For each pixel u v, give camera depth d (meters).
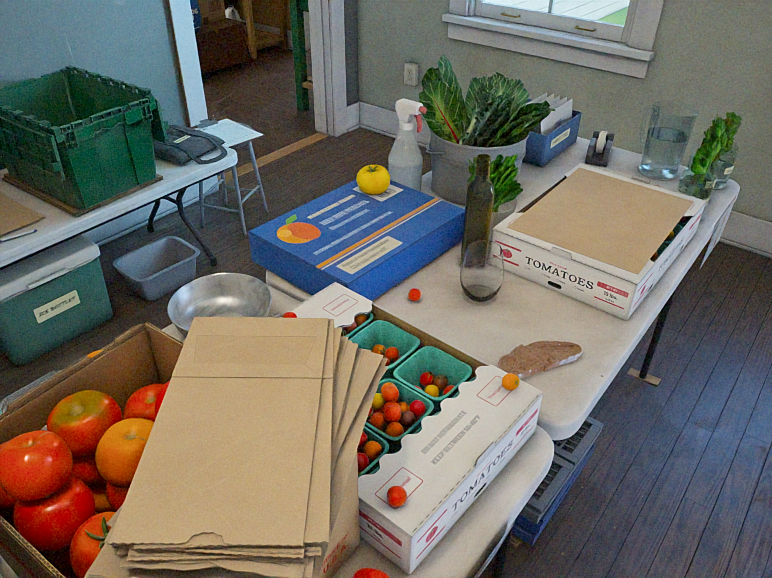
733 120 1.692
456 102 1.667
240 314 1.283
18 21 2.277
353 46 3.778
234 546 0.579
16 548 0.679
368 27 3.697
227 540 0.575
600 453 1.948
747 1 2.490
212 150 2.562
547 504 1.630
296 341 0.798
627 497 1.818
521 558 1.660
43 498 0.701
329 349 0.795
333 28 3.560
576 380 1.151
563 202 1.512
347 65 3.799
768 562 1.652
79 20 2.452
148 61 2.755
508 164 1.425
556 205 1.499
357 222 1.435
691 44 2.690
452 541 0.885
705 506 1.794
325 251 1.335
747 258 2.869
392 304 1.328
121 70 2.670
